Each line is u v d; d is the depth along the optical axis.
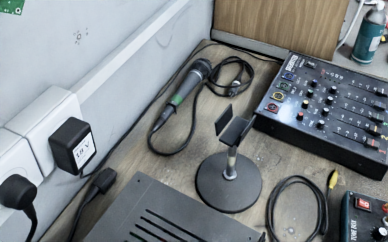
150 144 0.712
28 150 0.435
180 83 0.874
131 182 0.561
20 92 0.456
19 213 0.514
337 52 1.009
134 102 0.751
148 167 0.680
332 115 0.747
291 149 0.730
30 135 0.434
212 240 0.496
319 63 0.887
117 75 0.661
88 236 0.492
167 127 0.761
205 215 0.524
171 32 0.829
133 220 0.513
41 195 0.549
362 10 1.209
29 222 0.540
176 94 0.801
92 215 0.601
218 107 0.815
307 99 0.782
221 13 1.034
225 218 0.522
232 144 0.555
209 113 0.799
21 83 0.453
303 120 0.732
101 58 0.600
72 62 0.534
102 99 0.635
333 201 0.642
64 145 0.451
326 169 0.696
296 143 0.730
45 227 0.580
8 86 0.436
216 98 0.838
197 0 0.925
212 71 0.905
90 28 0.552
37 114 0.460
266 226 0.600
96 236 0.493
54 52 0.493
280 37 0.996
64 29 0.500
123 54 0.629
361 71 0.946
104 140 0.679
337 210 0.629
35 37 0.455
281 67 0.867
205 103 0.824
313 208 0.630
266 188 0.657
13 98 0.448
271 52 1.031
